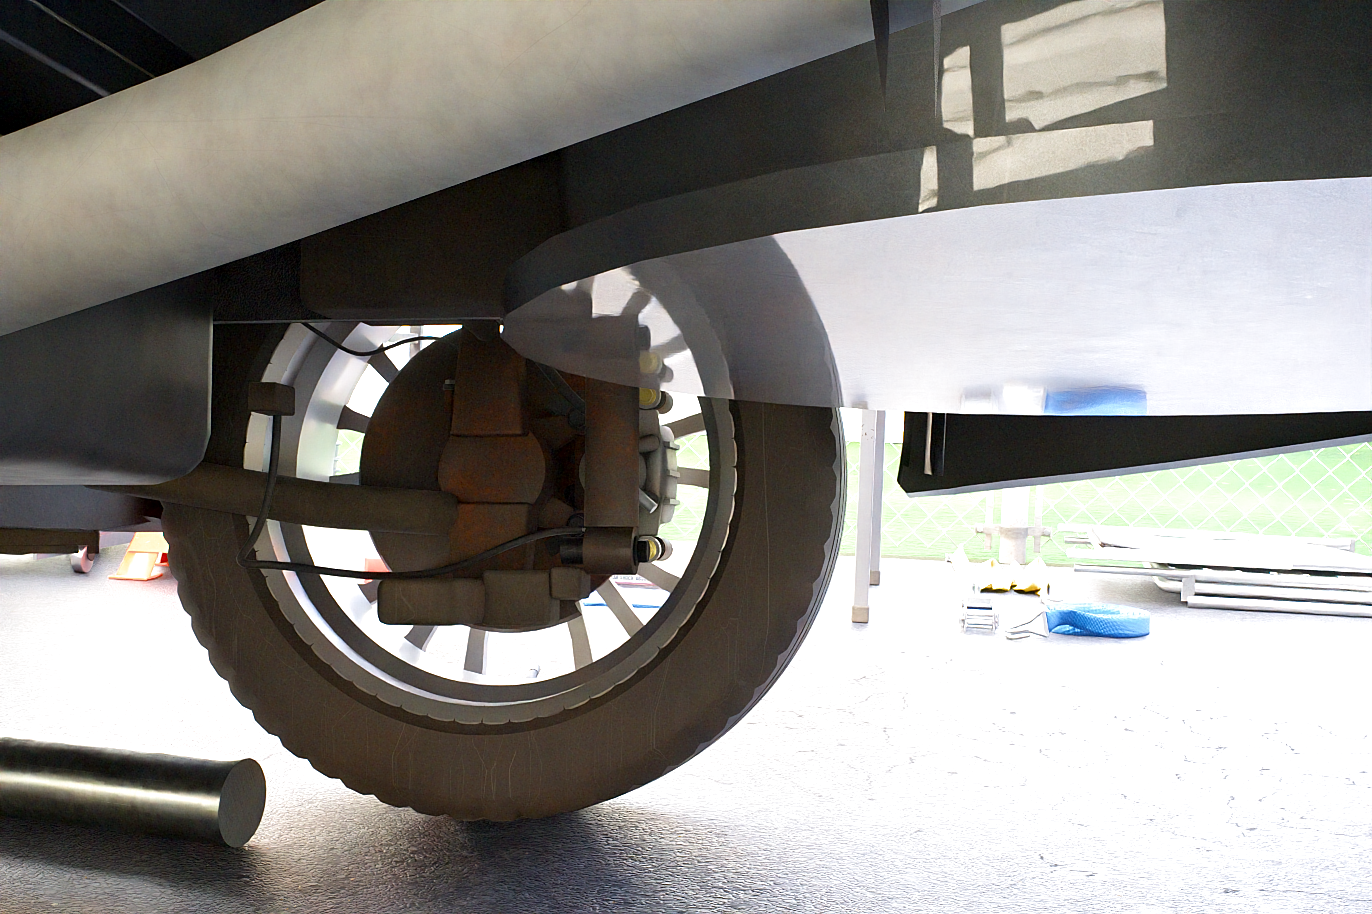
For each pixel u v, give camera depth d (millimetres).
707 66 359
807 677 2418
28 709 2026
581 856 1508
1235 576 3313
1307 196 495
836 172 540
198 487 1513
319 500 1500
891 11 335
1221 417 1596
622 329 768
